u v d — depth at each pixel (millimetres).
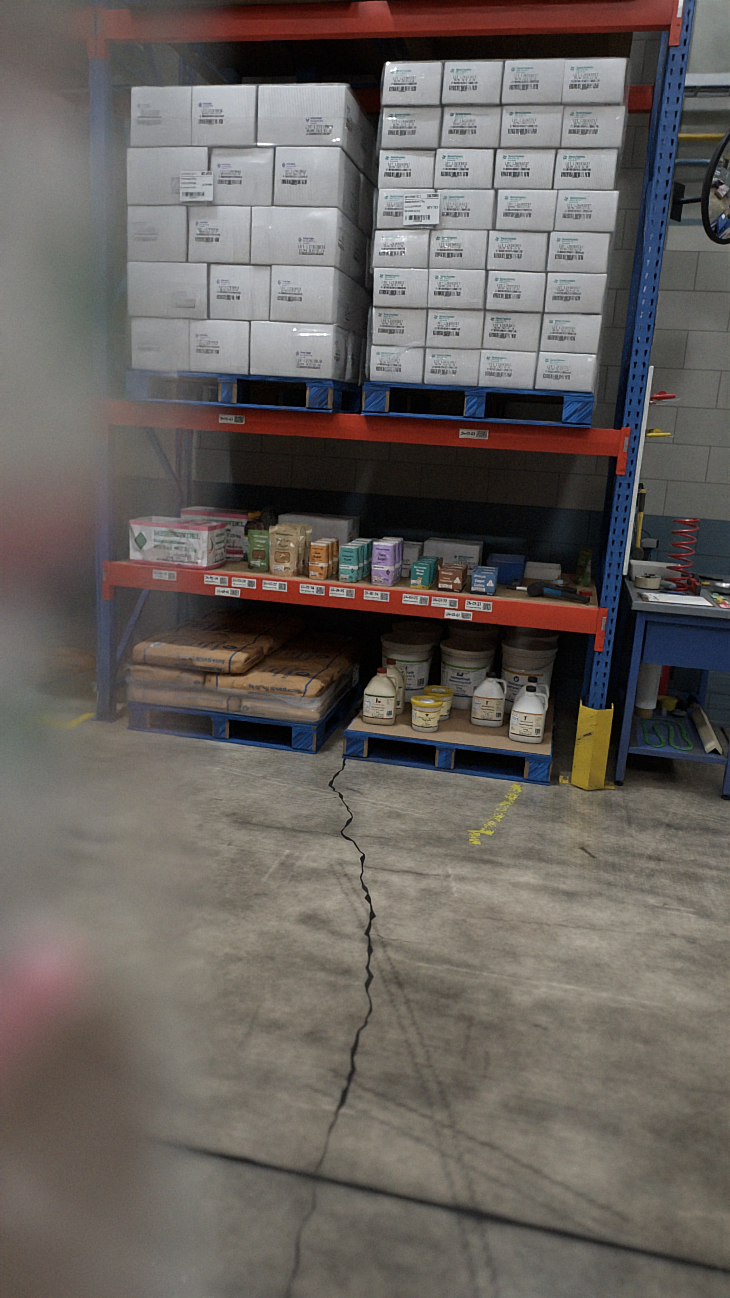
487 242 3998
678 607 4169
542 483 5365
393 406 4262
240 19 3993
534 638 5133
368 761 4563
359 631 5810
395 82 3861
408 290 4028
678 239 8707
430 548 5015
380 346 4132
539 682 4886
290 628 5415
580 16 3715
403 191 3949
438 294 4005
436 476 5488
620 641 5375
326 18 3919
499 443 4158
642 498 4190
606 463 5264
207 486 5812
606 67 3681
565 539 5408
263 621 5463
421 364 4114
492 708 4702
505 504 5439
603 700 4318
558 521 5394
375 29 3888
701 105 8421
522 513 5428
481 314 3995
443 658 5012
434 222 3936
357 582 4572
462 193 3906
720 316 4968
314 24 3934
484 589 4426
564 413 4001
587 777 4336
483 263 3946
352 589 4459
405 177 3954
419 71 3834
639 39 4762
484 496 5454
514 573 4729
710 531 5225
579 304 3900
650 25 3674
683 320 5012
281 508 5739
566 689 5607
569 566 5438
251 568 4776
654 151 4573
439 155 3902
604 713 4271
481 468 5421
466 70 3797
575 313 3986
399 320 4080
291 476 5680
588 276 3864
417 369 4122
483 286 3958
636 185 4914
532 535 5444
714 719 5456
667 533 5278
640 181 4906
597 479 5294
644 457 5212
